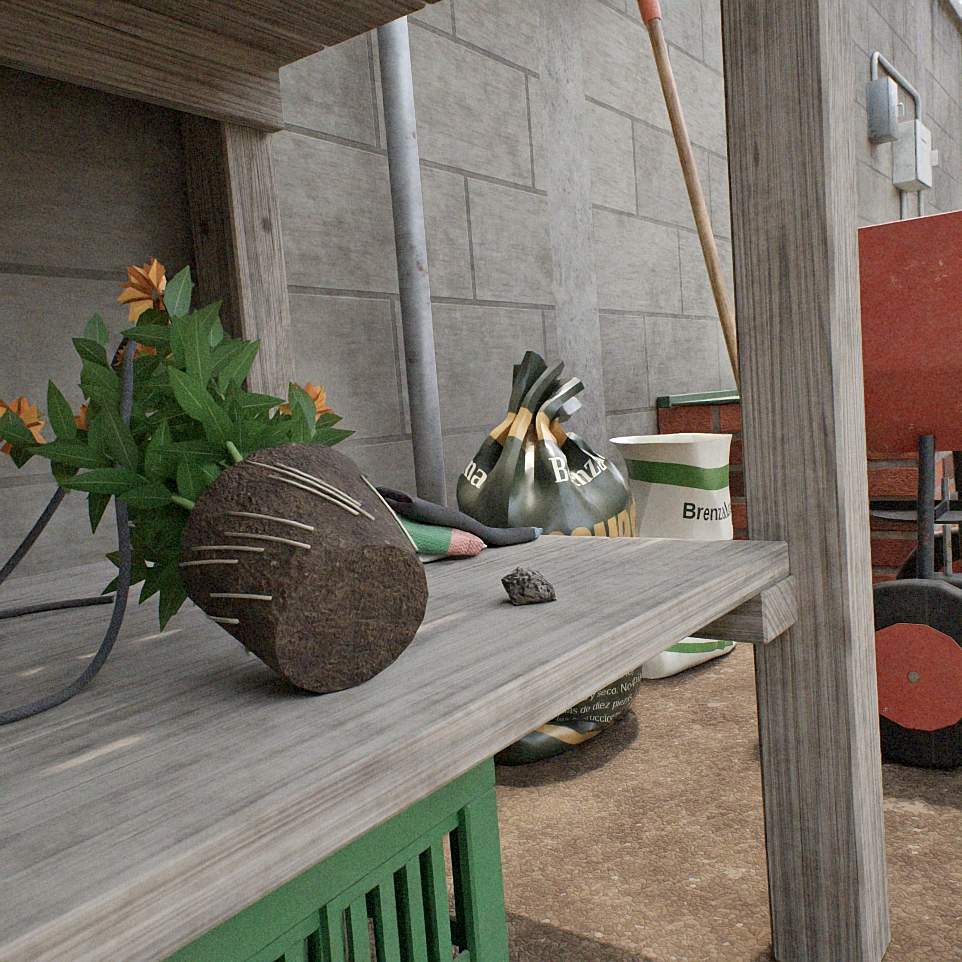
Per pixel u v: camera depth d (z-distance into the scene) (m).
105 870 0.245
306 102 1.180
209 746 0.332
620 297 1.863
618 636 0.451
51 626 0.565
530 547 0.719
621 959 0.724
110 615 0.584
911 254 1.012
